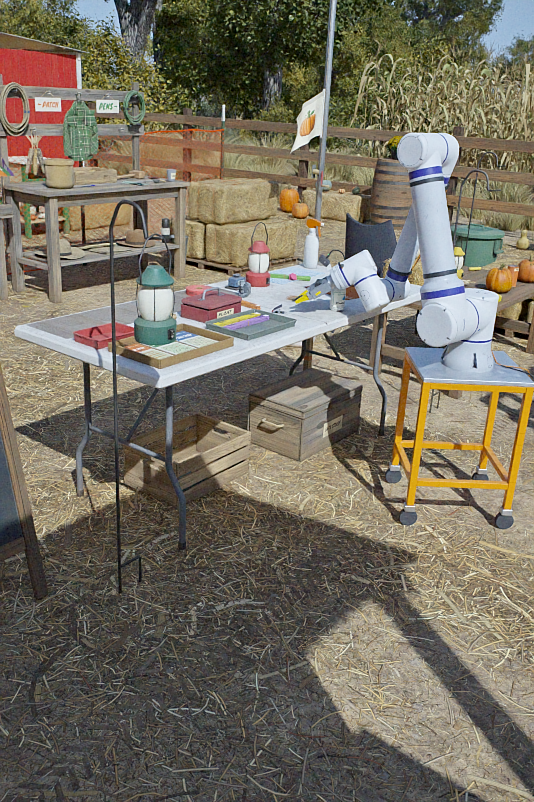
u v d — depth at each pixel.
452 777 1.917
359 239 5.161
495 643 2.406
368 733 2.037
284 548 2.855
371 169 14.683
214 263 7.284
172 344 2.644
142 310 2.049
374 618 2.493
